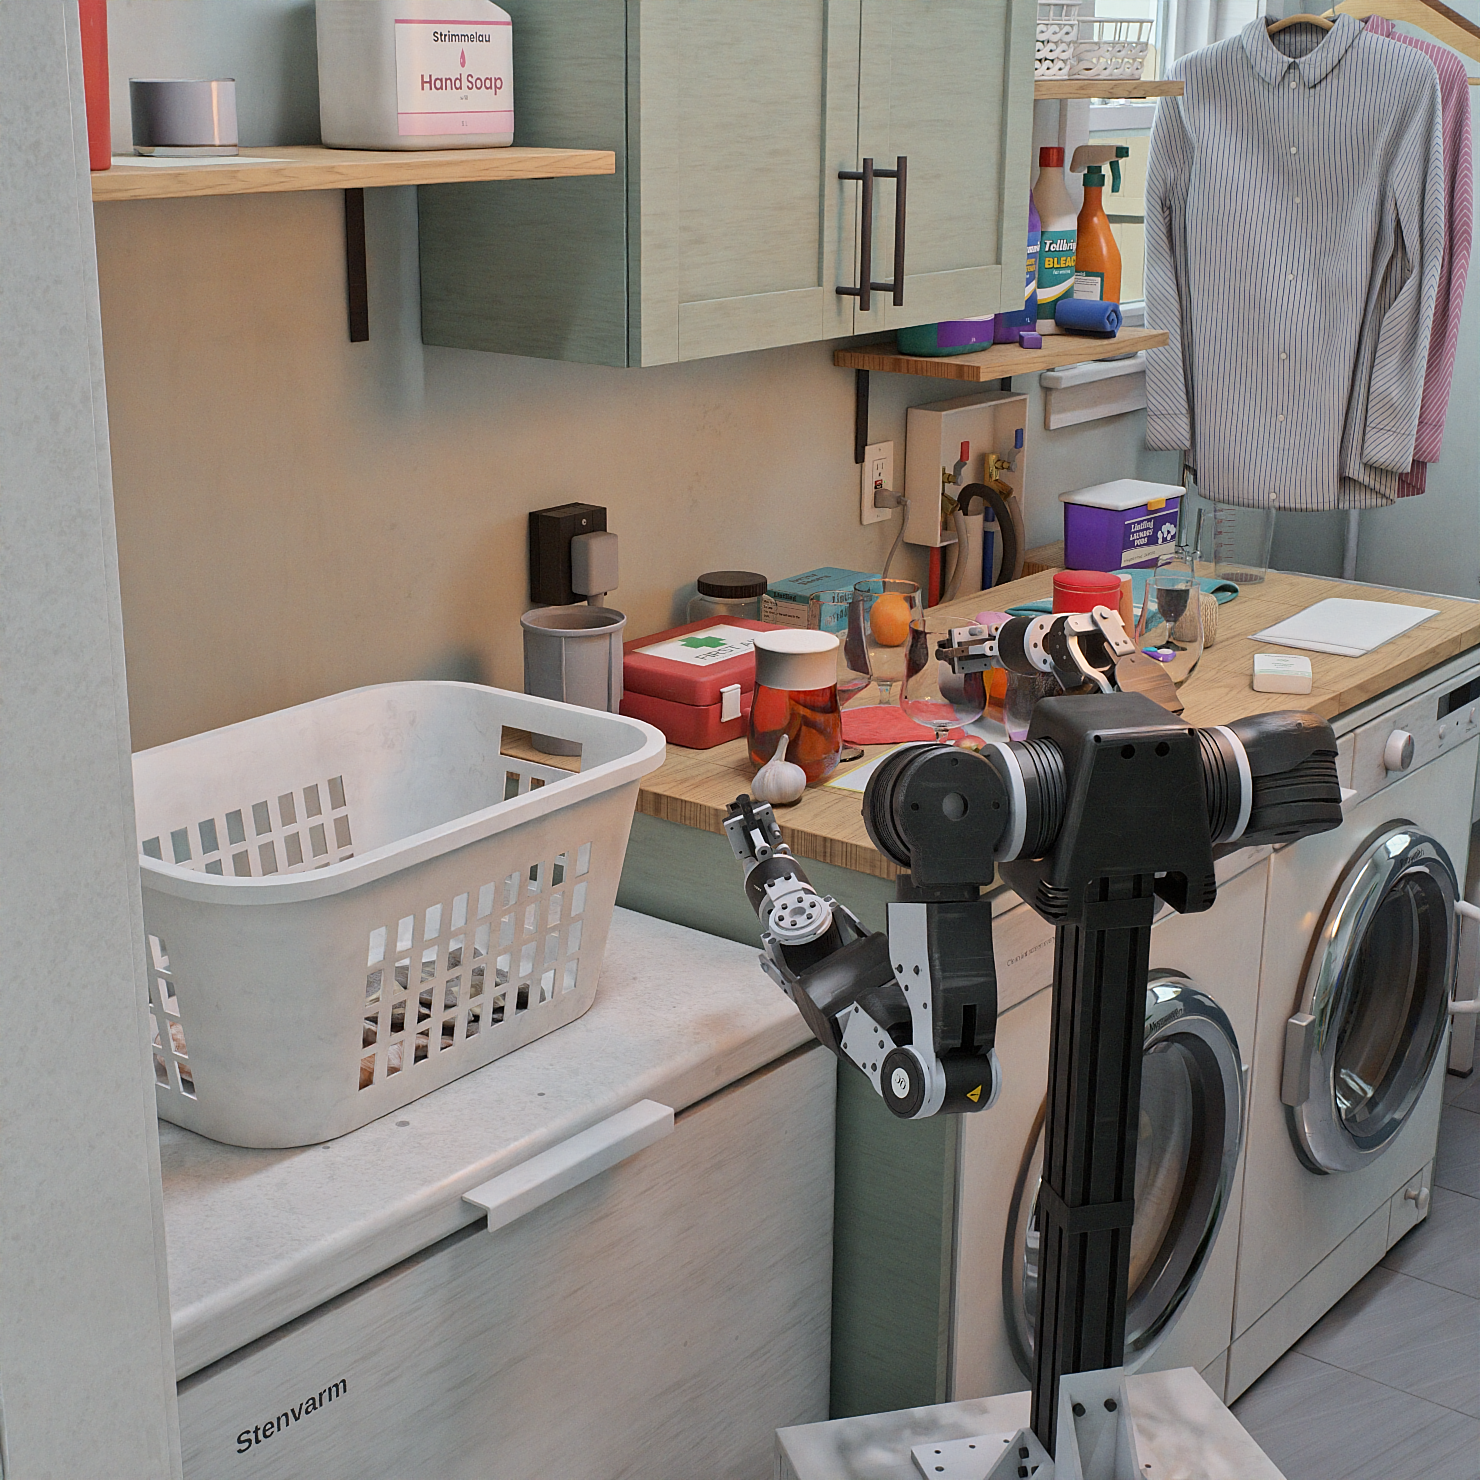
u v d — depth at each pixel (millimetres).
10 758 1338
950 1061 1831
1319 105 3464
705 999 2289
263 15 2307
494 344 2491
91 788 1388
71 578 1349
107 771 1395
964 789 1822
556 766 2564
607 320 2384
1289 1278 3165
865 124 2599
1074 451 3756
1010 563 3458
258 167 1949
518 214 2428
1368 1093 3305
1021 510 3535
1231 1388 3076
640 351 2368
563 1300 2080
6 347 1286
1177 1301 2759
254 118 2322
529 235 2425
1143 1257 2802
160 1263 1512
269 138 2342
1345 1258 3334
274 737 2272
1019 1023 2406
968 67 2754
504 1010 2134
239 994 1893
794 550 3192
